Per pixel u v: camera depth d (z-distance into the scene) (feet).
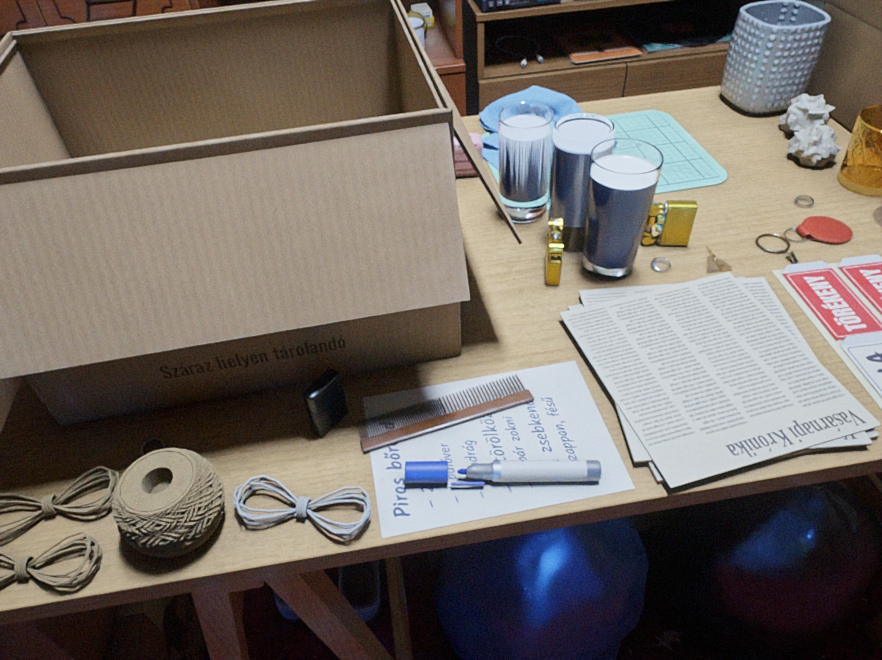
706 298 2.239
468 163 2.886
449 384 2.061
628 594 3.041
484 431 1.922
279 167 1.548
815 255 2.430
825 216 2.580
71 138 2.381
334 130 1.536
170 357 1.899
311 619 2.354
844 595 3.164
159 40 2.217
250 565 1.659
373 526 1.720
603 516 1.766
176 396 2.018
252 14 2.213
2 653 2.618
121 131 2.405
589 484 1.776
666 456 1.789
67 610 1.657
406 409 1.997
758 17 3.190
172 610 3.509
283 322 1.647
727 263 2.422
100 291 1.561
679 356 2.053
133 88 2.310
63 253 1.526
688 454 1.791
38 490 1.854
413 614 4.034
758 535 3.132
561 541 2.901
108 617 3.068
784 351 2.045
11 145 2.003
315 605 2.284
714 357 2.042
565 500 1.745
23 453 1.952
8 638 2.542
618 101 3.413
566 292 2.351
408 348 2.073
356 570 4.212
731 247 2.489
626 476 1.789
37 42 2.149
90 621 2.901
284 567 1.682
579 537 2.916
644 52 6.442
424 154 1.589
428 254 1.654
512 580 2.943
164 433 1.979
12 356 1.568
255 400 2.056
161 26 2.186
